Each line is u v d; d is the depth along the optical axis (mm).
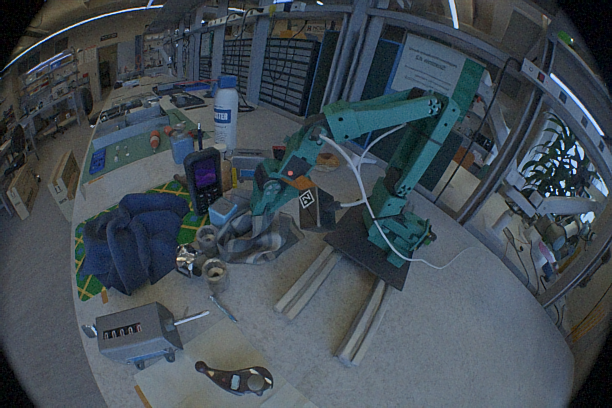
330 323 249
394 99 193
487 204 740
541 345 175
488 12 1247
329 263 291
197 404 132
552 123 1186
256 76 945
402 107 164
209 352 186
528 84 215
